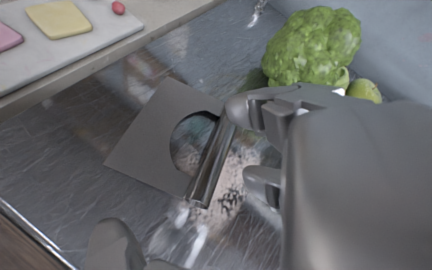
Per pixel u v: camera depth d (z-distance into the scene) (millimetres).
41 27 294
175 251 205
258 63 385
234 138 290
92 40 323
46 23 298
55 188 195
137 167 224
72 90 243
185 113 274
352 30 247
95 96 249
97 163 217
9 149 196
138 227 203
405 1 398
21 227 176
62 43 303
